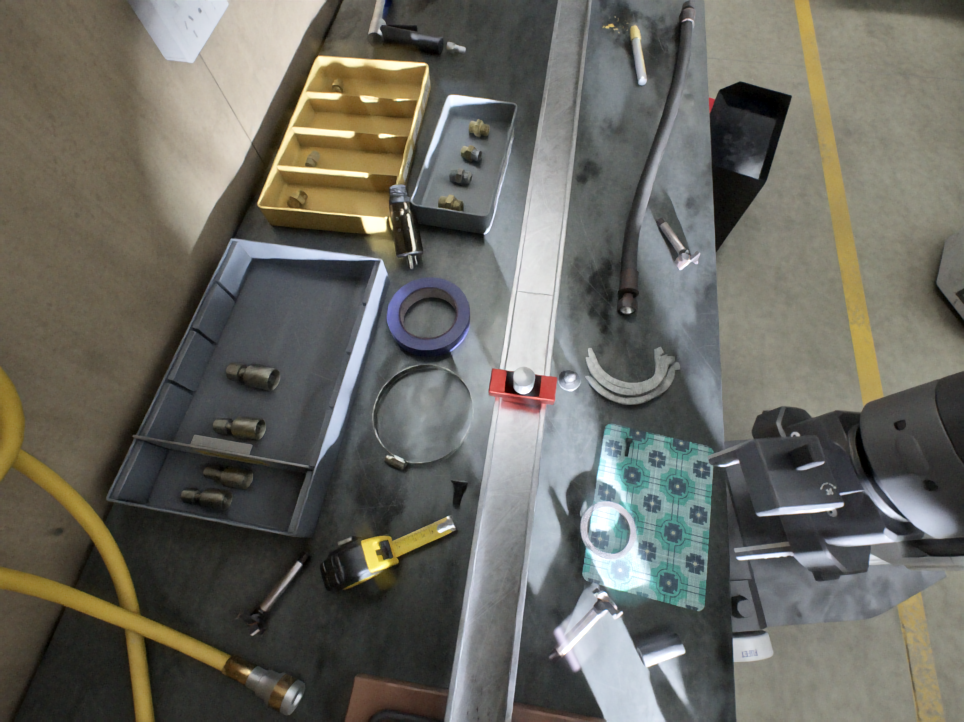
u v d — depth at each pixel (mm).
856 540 304
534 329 601
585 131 814
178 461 588
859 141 2008
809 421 338
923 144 1997
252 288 689
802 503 269
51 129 459
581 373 634
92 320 530
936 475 257
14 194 435
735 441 1326
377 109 818
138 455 546
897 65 2198
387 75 851
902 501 273
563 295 683
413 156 787
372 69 844
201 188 669
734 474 1289
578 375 630
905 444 269
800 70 2191
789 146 2001
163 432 579
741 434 1505
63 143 472
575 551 545
